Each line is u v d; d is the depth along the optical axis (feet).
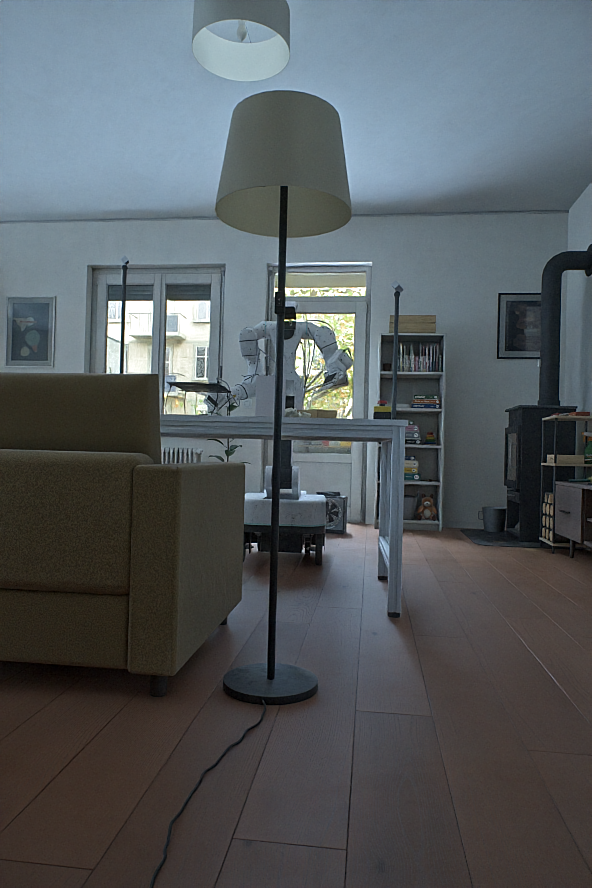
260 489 19.788
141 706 5.175
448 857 3.330
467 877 3.175
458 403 19.060
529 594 9.876
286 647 6.850
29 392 5.829
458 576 11.212
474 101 13.163
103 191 18.297
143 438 5.789
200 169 16.695
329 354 11.955
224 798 3.837
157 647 5.228
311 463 19.969
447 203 18.490
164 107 13.718
